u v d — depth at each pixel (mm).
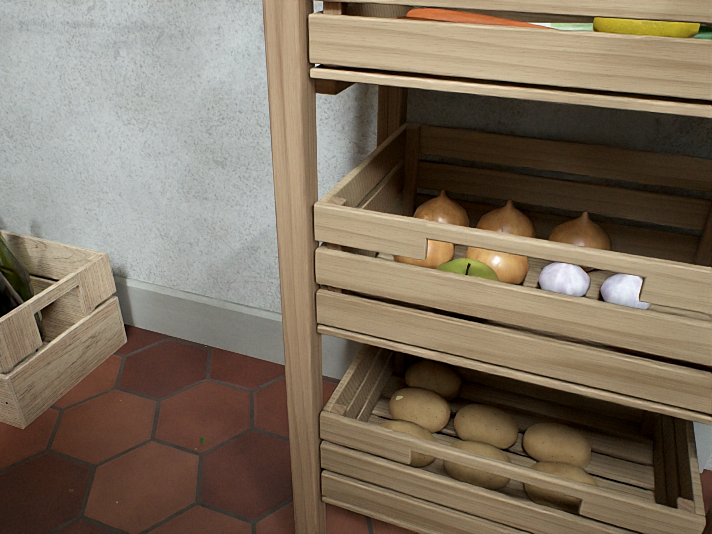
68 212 1196
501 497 661
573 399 902
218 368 1153
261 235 1053
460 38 455
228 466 948
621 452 839
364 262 579
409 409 847
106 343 1163
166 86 980
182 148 1026
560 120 791
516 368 574
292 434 715
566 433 797
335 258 589
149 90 995
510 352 568
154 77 980
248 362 1169
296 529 800
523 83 472
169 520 862
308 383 666
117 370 1144
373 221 555
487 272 614
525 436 817
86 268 1077
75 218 1197
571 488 617
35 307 986
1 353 942
